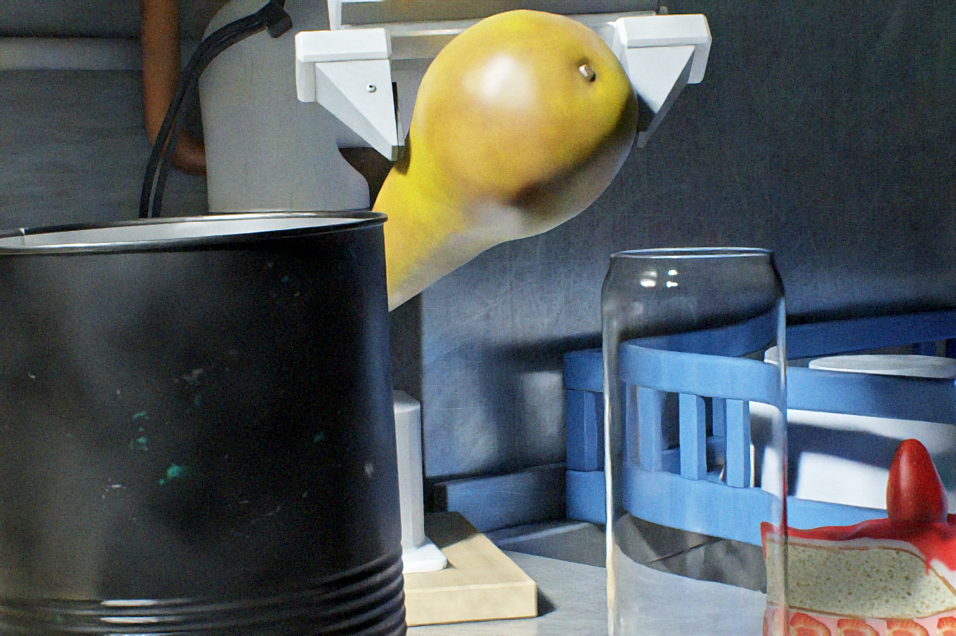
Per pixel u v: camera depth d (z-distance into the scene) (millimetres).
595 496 1164
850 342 1342
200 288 402
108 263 400
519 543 1136
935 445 1101
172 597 407
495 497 1164
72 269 401
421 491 998
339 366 422
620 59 604
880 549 769
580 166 554
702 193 1300
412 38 601
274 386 411
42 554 412
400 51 605
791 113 1357
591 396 1170
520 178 552
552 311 1214
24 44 1074
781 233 1355
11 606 419
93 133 1137
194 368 403
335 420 422
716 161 1307
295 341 413
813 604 790
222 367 405
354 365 427
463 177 559
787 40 1351
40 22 1111
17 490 413
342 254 423
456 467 1167
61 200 1125
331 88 588
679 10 1278
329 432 420
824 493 1105
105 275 400
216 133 962
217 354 405
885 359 1189
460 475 1170
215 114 961
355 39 591
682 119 1284
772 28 1340
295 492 415
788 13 1351
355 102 582
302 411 415
